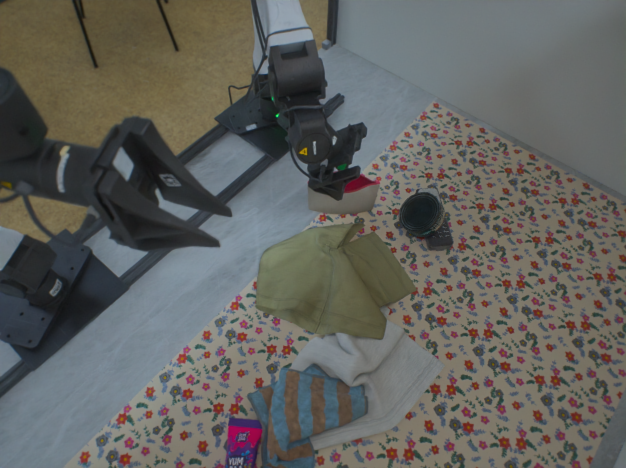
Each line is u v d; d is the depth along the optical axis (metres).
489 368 0.757
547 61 0.869
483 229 0.902
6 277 0.651
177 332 0.785
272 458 0.654
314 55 0.636
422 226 0.848
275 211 0.921
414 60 1.074
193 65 2.494
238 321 0.796
